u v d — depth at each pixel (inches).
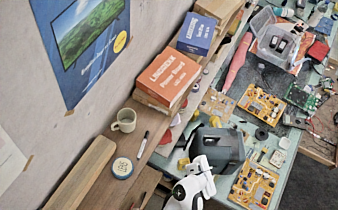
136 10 38.41
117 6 33.17
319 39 100.74
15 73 23.42
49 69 27.29
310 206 105.81
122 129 48.77
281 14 101.32
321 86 89.59
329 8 108.76
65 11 25.28
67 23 26.34
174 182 86.40
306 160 114.03
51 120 32.10
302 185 109.12
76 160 44.63
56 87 29.84
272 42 94.84
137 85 51.26
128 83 49.40
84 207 43.60
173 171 73.56
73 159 43.34
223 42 75.57
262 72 90.57
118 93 47.30
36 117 29.15
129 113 49.35
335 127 88.64
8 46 21.40
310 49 94.80
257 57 93.11
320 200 107.30
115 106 49.00
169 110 50.55
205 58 59.12
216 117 76.26
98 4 29.44
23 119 27.35
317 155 81.72
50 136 33.62
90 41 31.47
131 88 52.15
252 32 97.84
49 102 30.00
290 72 91.81
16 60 22.83
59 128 34.68
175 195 50.93
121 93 48.61
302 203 105.99
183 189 50.21
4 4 19.35
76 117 37.44
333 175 112.45
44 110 29.86
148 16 43.19
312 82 91.78
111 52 37.49
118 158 46.38
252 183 73.70
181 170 73.92
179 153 75.93
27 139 29.58
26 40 22.77
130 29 39.57
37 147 32.15
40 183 37.13
